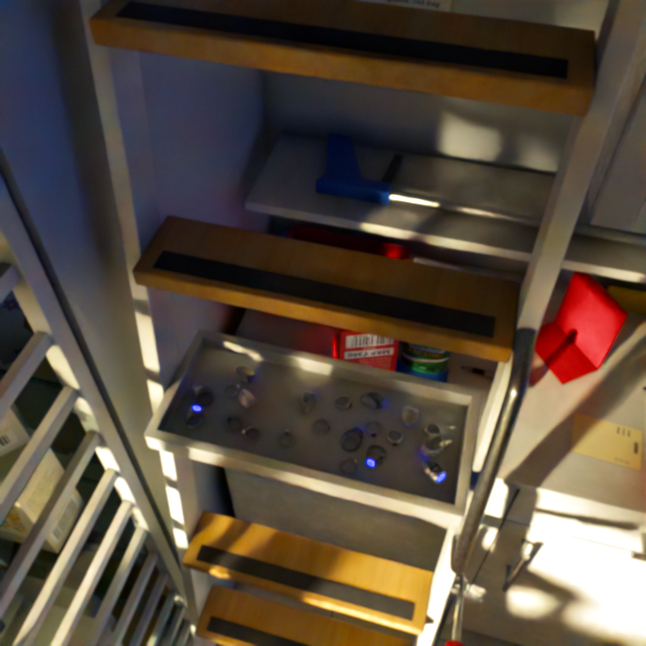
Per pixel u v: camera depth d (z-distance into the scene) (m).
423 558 1.345
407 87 0.484
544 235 0.560
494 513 1.125
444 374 1.133
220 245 0.694
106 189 0.709
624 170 0.792
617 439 1.052
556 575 1.239
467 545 0.748
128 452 0.927
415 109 1.091
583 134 0.493
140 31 0.509
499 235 1.015
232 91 1.003
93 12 0.535
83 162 0.657
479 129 1.087
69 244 0.662
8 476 0.684
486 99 0.475
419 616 0.982
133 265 0.698
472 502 0.707
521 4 0.926
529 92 0.462
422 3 0.958
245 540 1.056
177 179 0.877
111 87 0.574
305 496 1.277
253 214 1.229
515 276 1.286
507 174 1.113
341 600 0.996
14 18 0.523
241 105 1.052
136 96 0.611
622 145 0.770
